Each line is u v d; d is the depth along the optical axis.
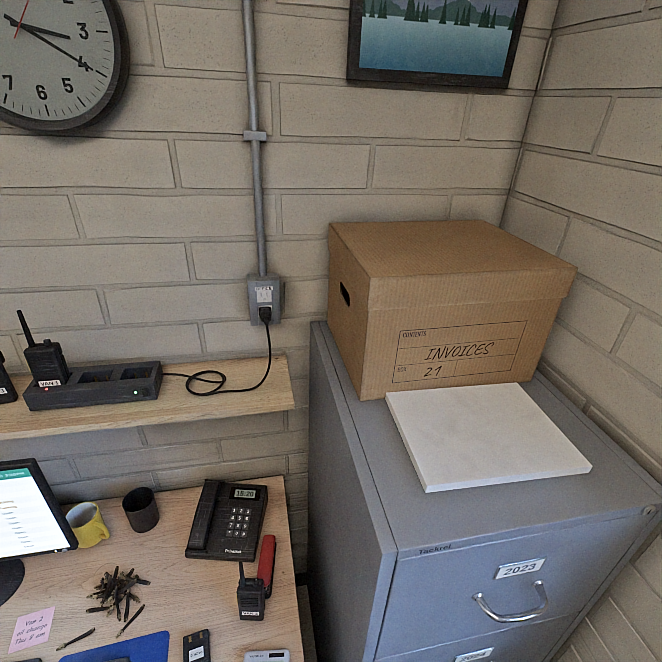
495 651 0.785
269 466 1.274
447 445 0.644
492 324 0.725
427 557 0.529
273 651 0.869
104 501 1.189
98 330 0.918
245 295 0.946
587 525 0.576
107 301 0.886
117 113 0.711
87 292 0.867
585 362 0.759
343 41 0.724
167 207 0.811
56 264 0.824
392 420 0.712
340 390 0.780
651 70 0.600
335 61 0.737
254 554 1.050
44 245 0.803
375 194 0.885
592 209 0.719
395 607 0.589
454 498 0.576
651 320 0.628
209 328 0.973
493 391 0.771
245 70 0.717
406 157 0.854
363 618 0.635
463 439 0.657
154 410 0.852
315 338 0.946
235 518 1.106
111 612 0.934
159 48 0.678
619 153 0.661
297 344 1.050
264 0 0.672
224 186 0.811
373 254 0.708
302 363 1.086
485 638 0.735
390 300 0.643
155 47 0.677
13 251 0.795
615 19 0.654
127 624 0.915
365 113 0.793
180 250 0.860
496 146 0.883
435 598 0.601
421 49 0.737
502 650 0.790
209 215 0.835
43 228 0.785
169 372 0.969
